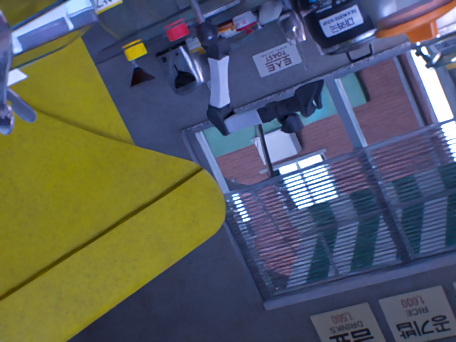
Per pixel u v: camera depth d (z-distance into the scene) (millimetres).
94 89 1536
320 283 3894
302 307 3968
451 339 3728
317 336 3995
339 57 3456
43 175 1425
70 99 1500
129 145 1548
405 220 3632
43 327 1370
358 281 3794
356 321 3860
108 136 1542
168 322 4314
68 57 1510
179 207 1583
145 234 1525
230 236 3999
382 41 3364
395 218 3638
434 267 3626
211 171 3950
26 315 1354
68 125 1470
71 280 1415
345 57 3447
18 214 1386
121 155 1533
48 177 1431
